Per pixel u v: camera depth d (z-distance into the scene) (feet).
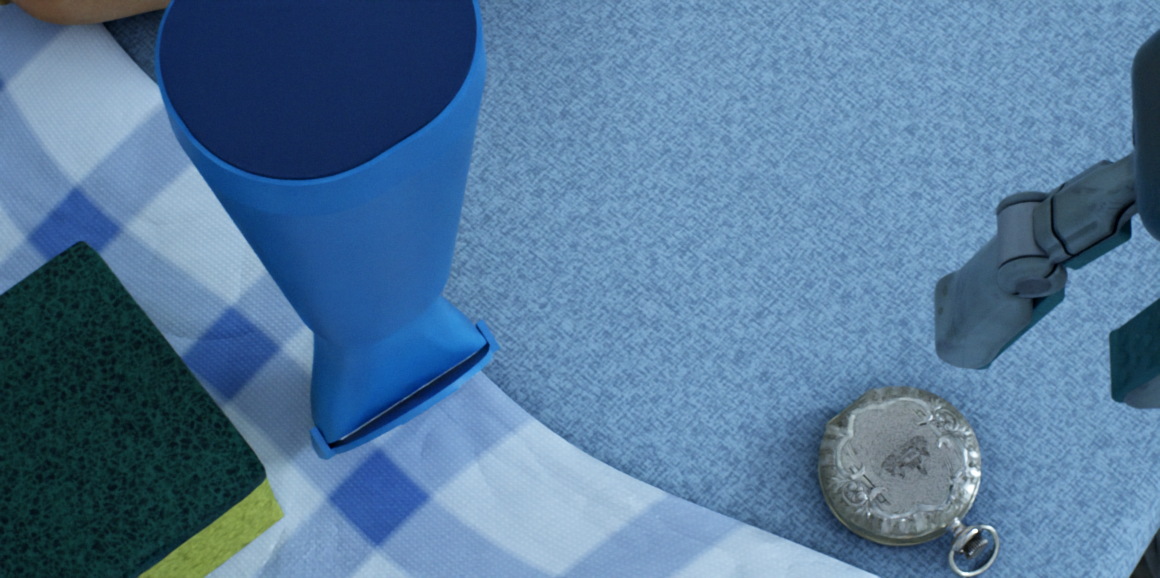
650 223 2.224
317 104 1.687
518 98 2.274
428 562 2.109
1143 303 2.181
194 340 2.191
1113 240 1.753
